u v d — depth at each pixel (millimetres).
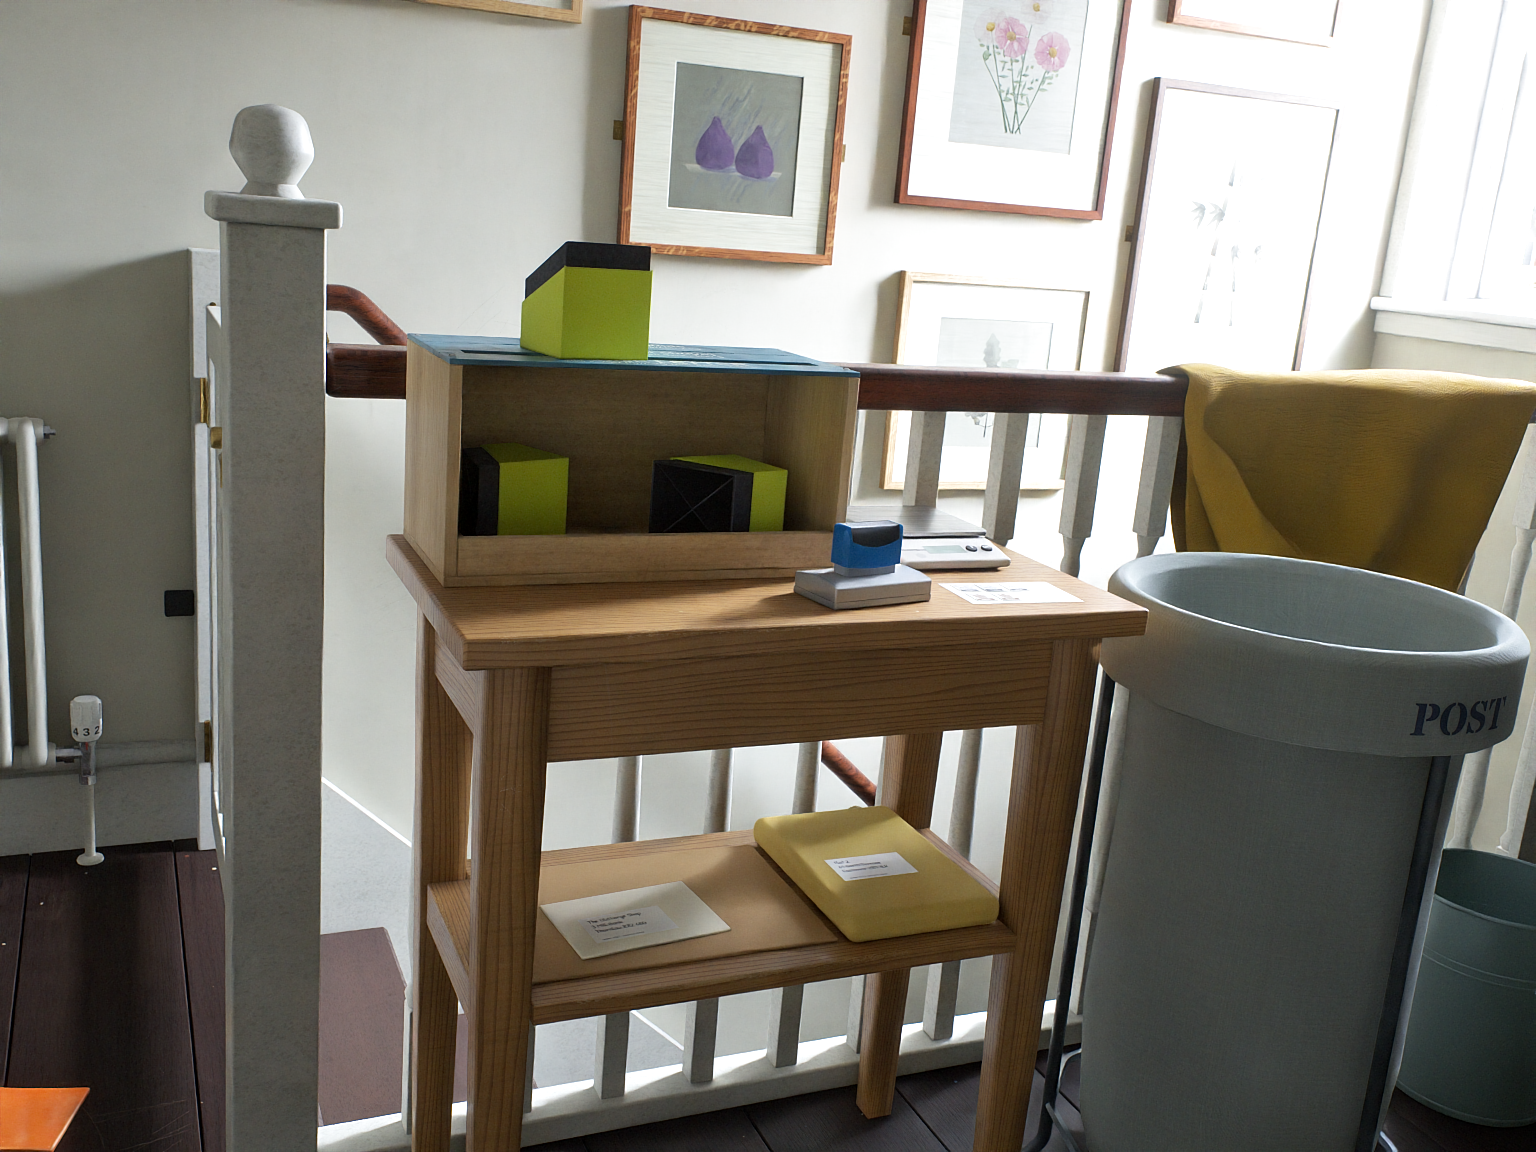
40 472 2274
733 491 1438
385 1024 2348
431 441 1345
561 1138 1776
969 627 1364
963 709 1433
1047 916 1537
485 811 1249
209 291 2235
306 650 1490
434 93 2363
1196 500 1922
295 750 1511
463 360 1270
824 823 1688
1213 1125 1561
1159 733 1555
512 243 2472
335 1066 2228
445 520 1299
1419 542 2103
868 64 2645
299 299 1402
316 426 1438
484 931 1279
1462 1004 1942
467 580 1321
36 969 2059
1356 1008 1521
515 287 2493
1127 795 1626
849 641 1316
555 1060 2876
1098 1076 1674
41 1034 1910
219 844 2237
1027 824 1509
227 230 1363
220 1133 1743
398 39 2321
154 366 2300
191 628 2422
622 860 1615
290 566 1462
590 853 1635
